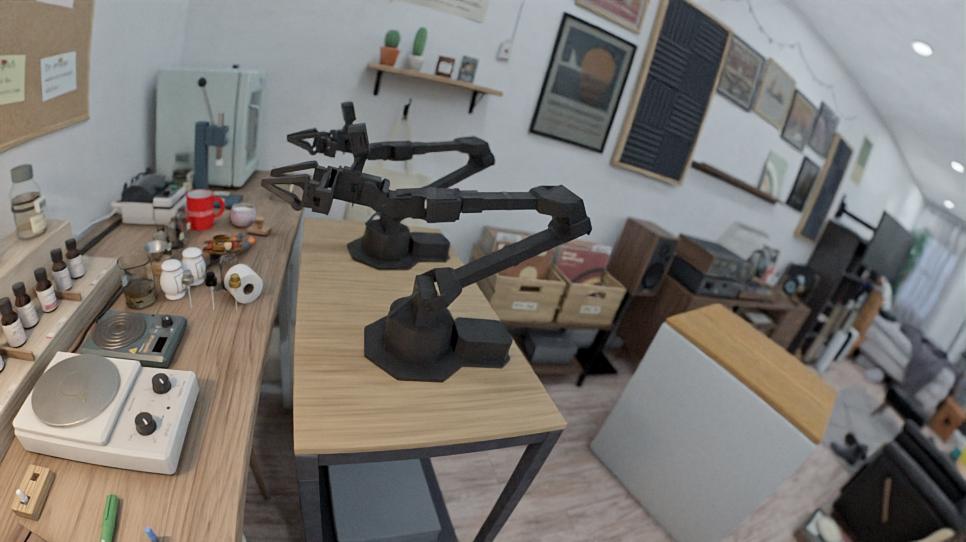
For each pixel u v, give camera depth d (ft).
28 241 1.516
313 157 5.107
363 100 4.885
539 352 6.957
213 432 1.523
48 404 1.051
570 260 6.475
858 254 9.655
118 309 1.940
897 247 8.130
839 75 6.507
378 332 2.577
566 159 6.151
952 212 10.072
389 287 3.170
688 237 6.810
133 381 1.401
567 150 6.068
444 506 4.095
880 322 11.773
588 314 6.357
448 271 2.395
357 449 1.805
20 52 1.197
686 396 4.536
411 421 2.028
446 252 3.826
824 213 8.807
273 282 2.688
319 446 1.730
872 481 4.380
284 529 3.694
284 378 4.885
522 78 5.263
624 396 5.369
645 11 4.959
